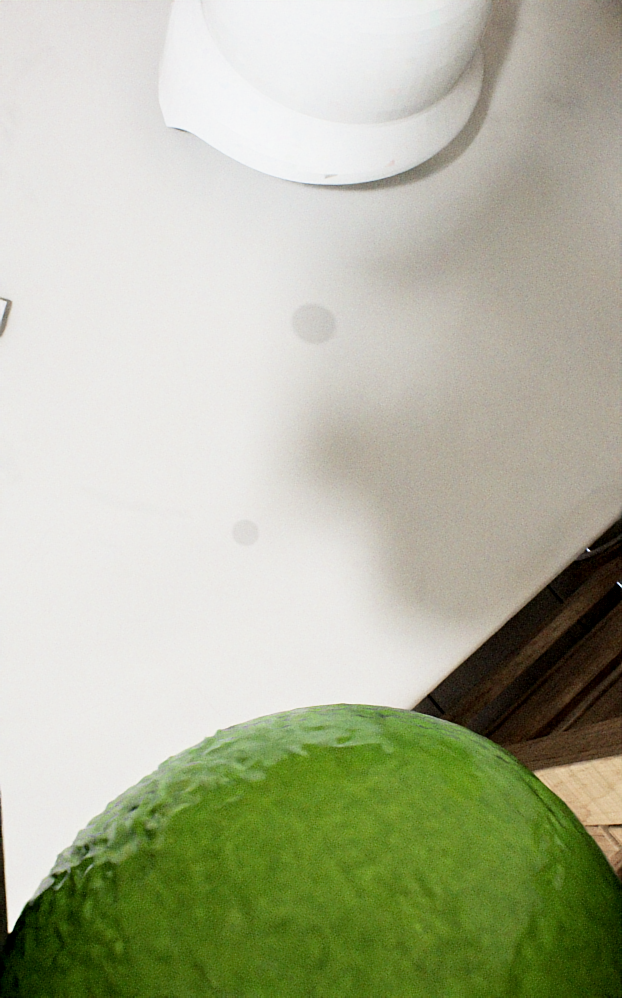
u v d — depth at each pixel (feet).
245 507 0.948
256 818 0.253
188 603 0.912
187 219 1.031
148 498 0.935
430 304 1.050
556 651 3.988
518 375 1.042
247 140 0.956
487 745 0.294
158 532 0.927
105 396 0.958
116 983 0.235
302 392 0.994
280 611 0.924
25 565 0.897
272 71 0.893
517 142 1.133
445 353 1.035
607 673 3.252
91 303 0.985
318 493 0.965
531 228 1.100
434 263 1.066
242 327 1.005
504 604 0.975
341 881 0.237
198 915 0.237
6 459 0.924
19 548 0.901
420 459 0.994
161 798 0.274
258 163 0.969
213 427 0.967
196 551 0.928
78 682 0.875
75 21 1.081
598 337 1.072
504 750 0.302
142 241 1.015
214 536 0.935
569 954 0.241
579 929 0.248
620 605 3.387
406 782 0.261
